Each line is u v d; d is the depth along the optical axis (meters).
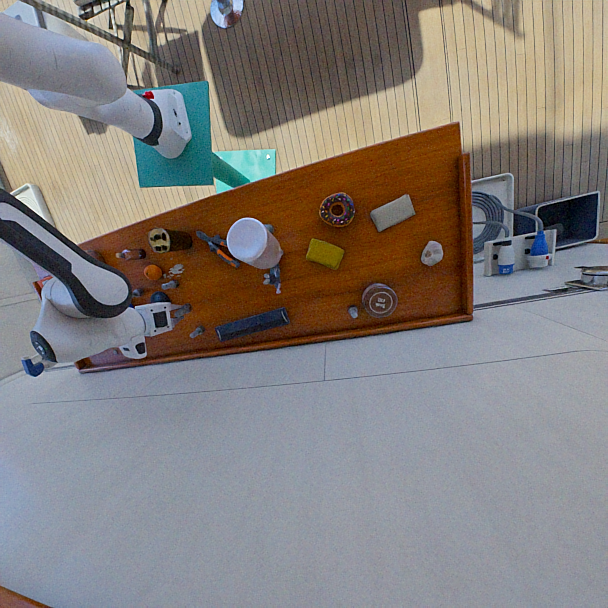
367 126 1.271
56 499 0.350
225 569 0.225
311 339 0.745
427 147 0.553
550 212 1.242
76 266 0.337
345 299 0.717
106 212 1.715
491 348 0.497
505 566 0.179
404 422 0.359
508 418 0.317
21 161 1.694
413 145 0.557
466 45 1.074
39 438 0.540
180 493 0.323
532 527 0.198
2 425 0.651
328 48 1.178
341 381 0.506
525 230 1.222
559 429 0.280
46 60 0.359
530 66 1.053
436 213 0.598
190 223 0.720
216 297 0.791
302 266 0.706
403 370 0.500
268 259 0.508
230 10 1.170
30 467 0.439
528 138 1.155
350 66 1.190
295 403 0.469
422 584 0.183
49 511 0.329
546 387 0.350
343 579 0.199
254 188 0.655
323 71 1.217
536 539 0.189
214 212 0.696
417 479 0.271
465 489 0.246
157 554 0.249
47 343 0.351
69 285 0.331
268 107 1.320
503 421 0.314
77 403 0.694
